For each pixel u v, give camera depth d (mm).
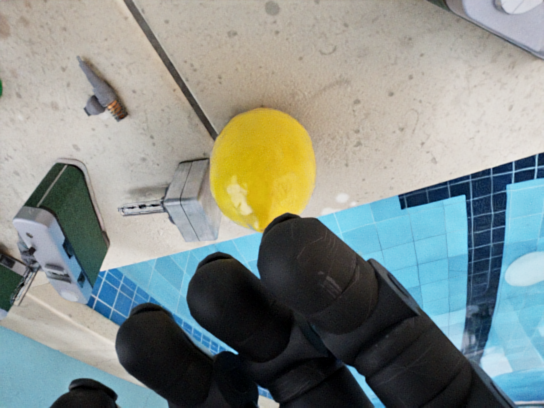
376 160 214
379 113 188
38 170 228
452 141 199
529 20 83
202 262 82
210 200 209
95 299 571
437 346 57
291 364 75
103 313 578
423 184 228
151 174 230
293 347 74
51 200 187
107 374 772
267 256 62
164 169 226
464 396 50
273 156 138
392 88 175
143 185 238
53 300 462
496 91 168
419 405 53
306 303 61
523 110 176
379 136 200
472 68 160
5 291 308
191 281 75
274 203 139
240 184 138
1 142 206
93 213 248
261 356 74
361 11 144
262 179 136
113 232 283
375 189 234
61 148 212
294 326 76
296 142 147
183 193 192
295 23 151
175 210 193
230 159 142
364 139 202
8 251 324
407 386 55
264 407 1026
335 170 222
